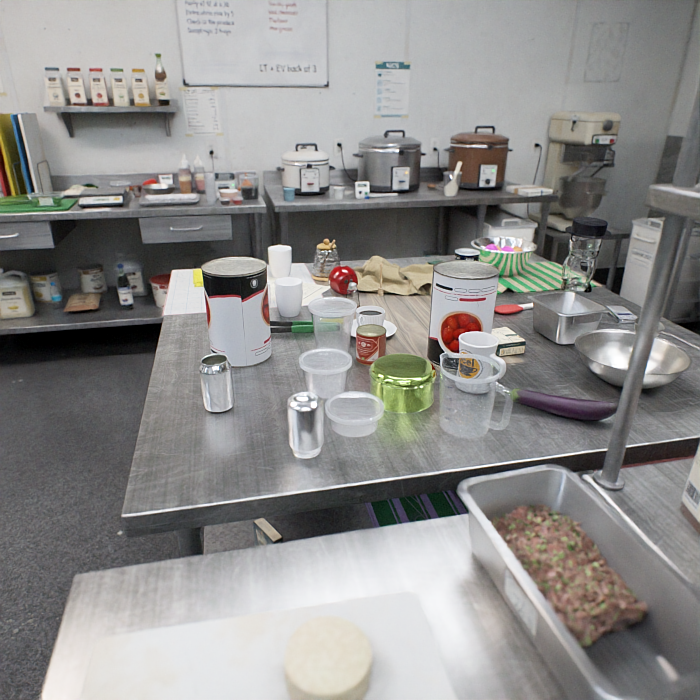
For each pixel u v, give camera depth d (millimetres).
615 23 3901
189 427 1129
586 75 4009
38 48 3241
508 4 3697
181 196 3315
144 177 3622
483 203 3430
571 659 549
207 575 732
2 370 3246
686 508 832
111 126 3488
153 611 681
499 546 646
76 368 3275
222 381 1146
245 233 3947
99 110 3262
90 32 3263
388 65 3690
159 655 613
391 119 3841
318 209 3223
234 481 973
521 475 770
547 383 1310
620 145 4294
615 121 3621
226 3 3342
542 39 3838
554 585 652
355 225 4098
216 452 1051
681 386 1301
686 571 743
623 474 932
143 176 3619
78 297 3429
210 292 1309
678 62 4119
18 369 3259
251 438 1094
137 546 1994
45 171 3376
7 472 2377
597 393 1268
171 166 3660
